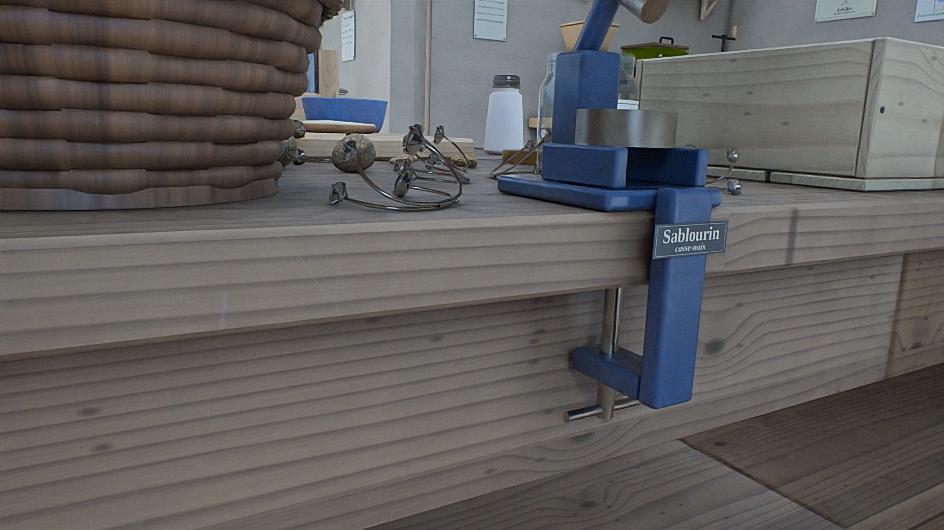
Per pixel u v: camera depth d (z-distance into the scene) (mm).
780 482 711
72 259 206
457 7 2944
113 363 269
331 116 989
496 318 362
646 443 444
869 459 769
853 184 503
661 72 657
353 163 505
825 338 529
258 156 312
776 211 377
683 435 462
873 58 484
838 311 531
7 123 244
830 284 518
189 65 264
